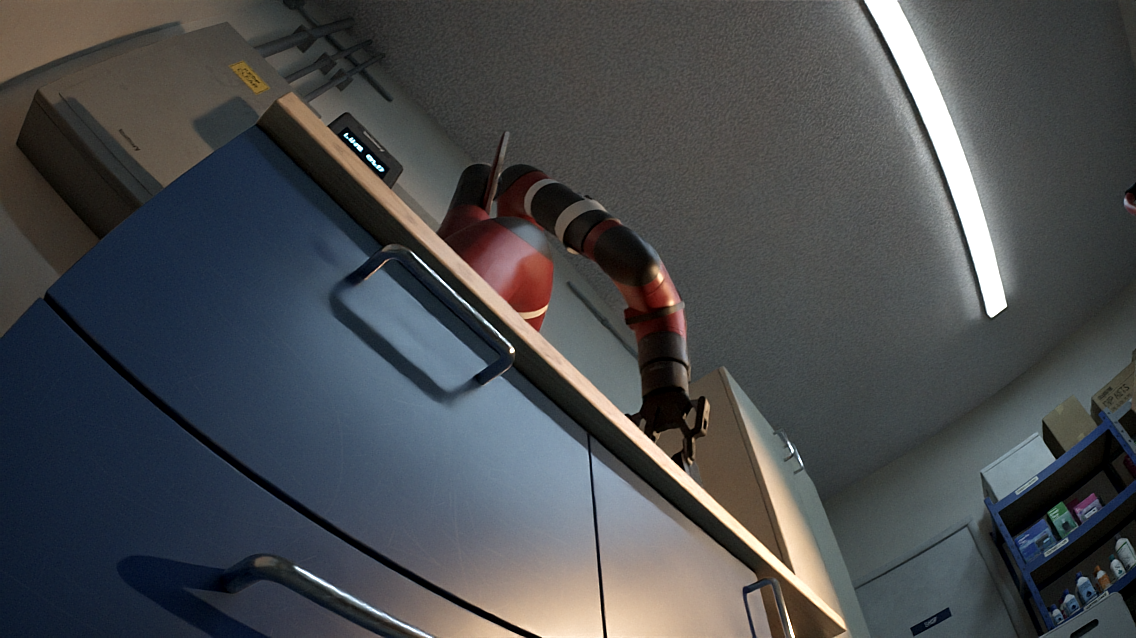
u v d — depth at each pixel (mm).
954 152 2229
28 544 126
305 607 223
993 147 2264
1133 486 1796
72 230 623
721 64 2099
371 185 440
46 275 555
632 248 930
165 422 213
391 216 447
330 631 226
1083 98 2046
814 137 2277
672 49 2064
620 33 2024
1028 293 2782
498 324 511
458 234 747
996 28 1905
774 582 692
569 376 557
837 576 1602
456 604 304
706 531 705
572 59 2081
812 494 2000
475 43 2023
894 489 3393
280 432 272
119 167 629
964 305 2815
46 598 122
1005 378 3177
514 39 2023
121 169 631
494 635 311
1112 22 1746
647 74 2123
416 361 411
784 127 2253
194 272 272
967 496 2968
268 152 384
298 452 275
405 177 1706
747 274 2665
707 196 2435
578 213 1009
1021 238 2563
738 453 1534
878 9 1870
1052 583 2190
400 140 1824
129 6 760
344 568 256
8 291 486
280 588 219
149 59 764
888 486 3441
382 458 327
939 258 2635
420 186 1761
